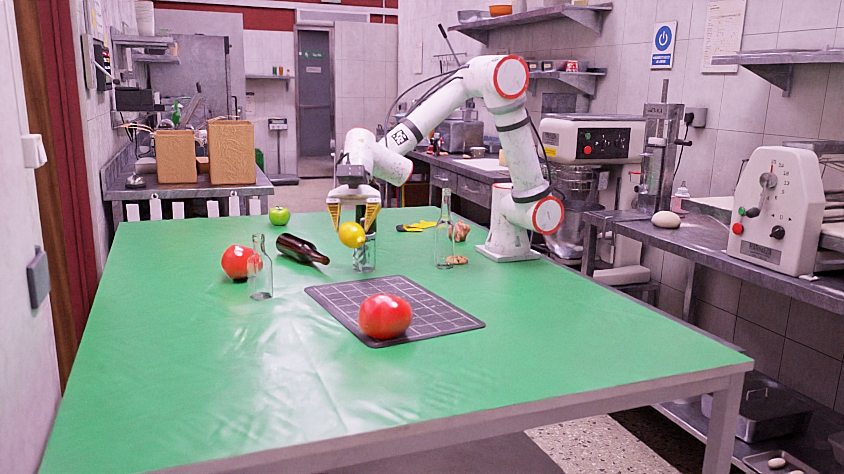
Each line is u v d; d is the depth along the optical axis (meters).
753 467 1.959
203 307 1.546
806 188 1.779
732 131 2.780
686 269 3.093
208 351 1.298
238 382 1.168
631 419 2.706
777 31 2.539
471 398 1.130
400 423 1.041
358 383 1.176
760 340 2.705
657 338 1.422
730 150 2.796
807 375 2.503
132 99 3.143
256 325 1.441
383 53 7.080
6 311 0.990
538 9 3.659
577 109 3.746
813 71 2.403
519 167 1.833
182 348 1.309
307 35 8.737
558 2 3.673
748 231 1.967
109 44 3.146
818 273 1.882
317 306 1.572
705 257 2.081
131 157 3.778
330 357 1.283
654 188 2.624
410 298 1.638
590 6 3.456
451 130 4.512
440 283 1.777
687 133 3.033
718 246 2.178
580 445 2.500
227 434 0.997
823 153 1.855
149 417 1.041
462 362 1.275
